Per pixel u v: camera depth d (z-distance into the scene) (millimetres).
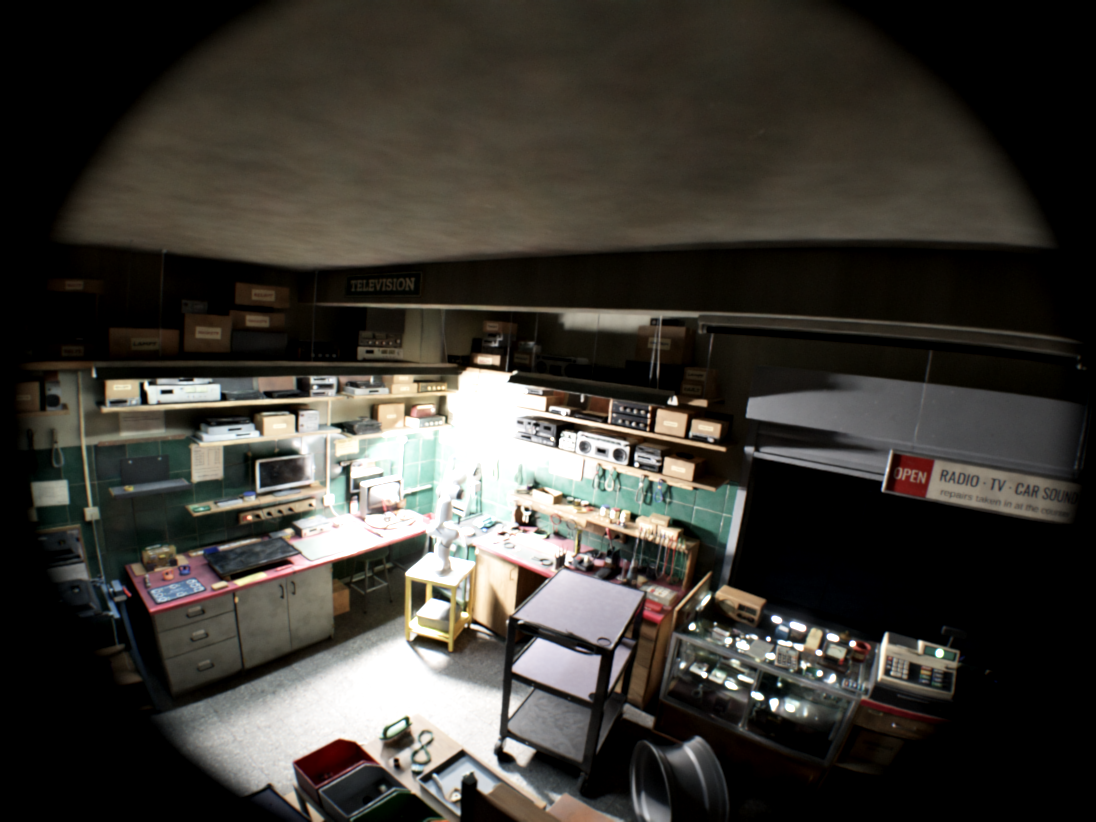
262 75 624
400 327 3836
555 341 3844
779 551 5788
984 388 2223
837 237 1288
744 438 3008
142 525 2790
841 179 870
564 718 2625
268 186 1220
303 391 3390
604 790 2282
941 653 2000
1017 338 1187
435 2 466
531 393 3713
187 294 2825
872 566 5414
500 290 2232
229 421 2983
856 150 733
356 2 460
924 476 2066
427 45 558
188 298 2835
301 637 3161
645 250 1764
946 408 2191
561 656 2599
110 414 2569
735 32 478
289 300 3099
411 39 544
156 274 2653
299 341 3332
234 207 1460
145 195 1283
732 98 632
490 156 953
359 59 592
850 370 2622
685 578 3136
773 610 4338
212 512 2990
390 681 3022
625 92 652
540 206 1300
